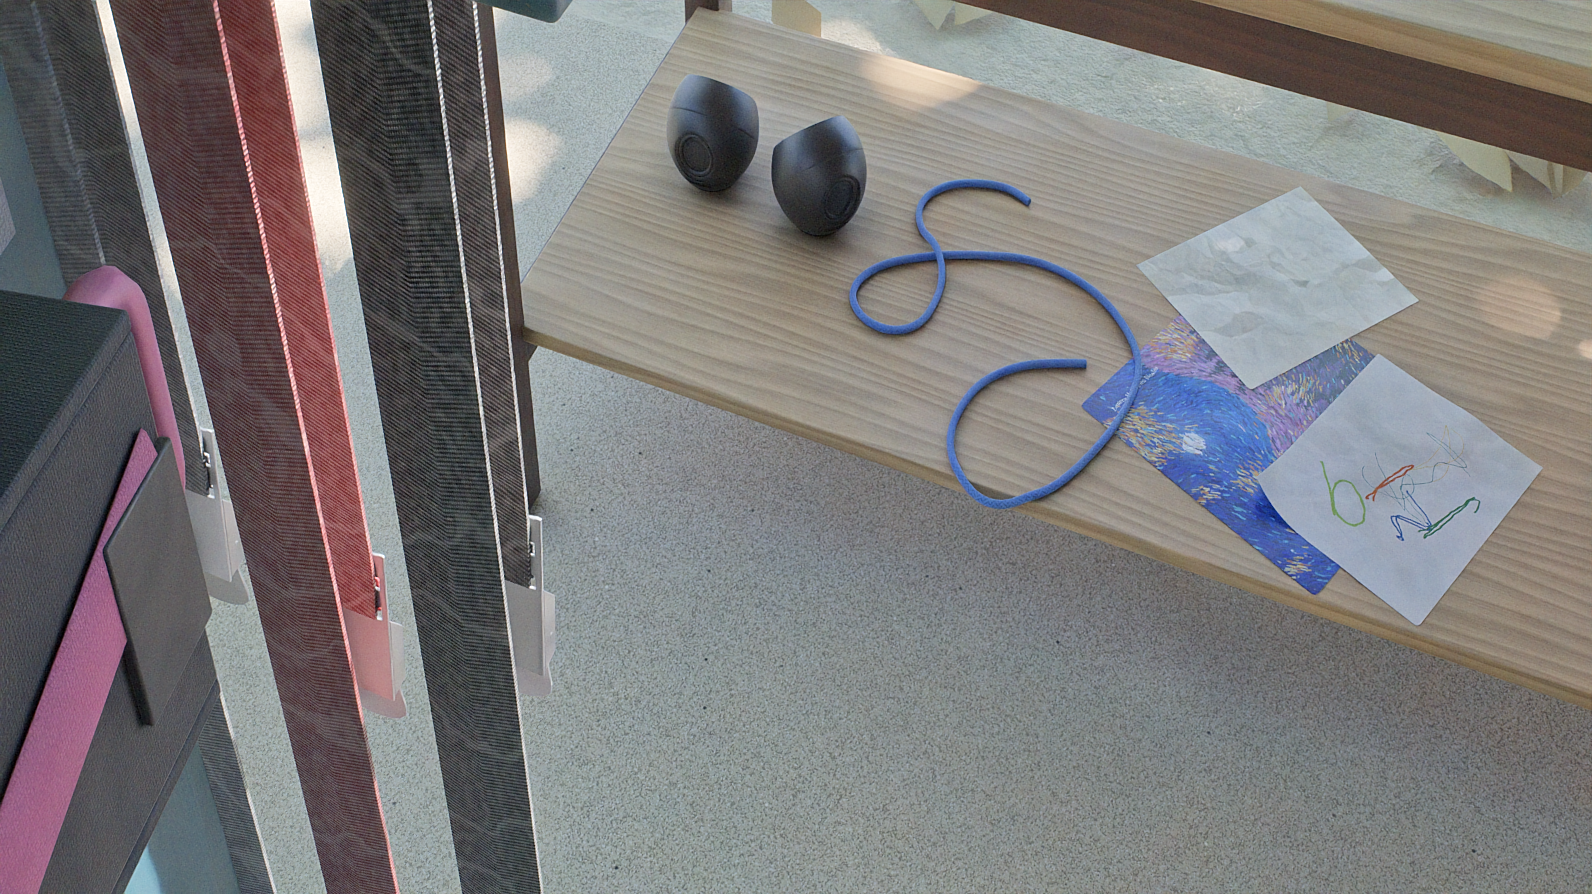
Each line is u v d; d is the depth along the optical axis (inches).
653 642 77.79
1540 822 72.72
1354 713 76.14
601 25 109.28
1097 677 77.09
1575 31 50.85
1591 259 82.14
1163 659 77.82
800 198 79.62
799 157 79.23
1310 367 76.83
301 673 31.30
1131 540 70.28
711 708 75.53
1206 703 76.30
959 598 79.84
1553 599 68.53
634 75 105.88
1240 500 71.55
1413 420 74.76
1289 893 70.26
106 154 27.59
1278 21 52.52
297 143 25.77
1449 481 72.46
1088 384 75.85
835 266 80.57
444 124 22.79
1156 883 70.42
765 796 72.68
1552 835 72.32
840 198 80.10
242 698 75.31
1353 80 54.68
